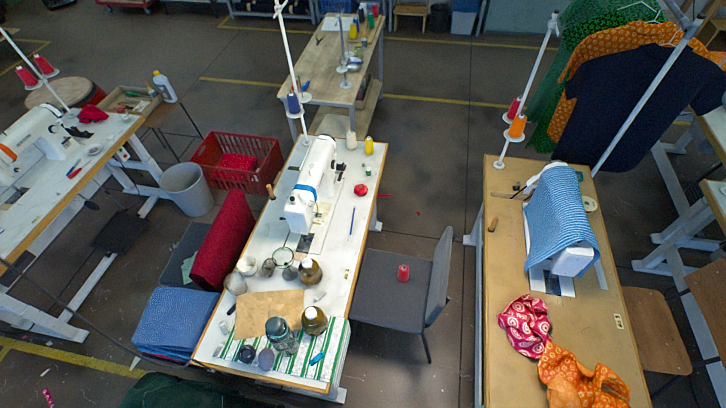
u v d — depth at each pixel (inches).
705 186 70.27
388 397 74.47
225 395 56.29
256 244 64.77
